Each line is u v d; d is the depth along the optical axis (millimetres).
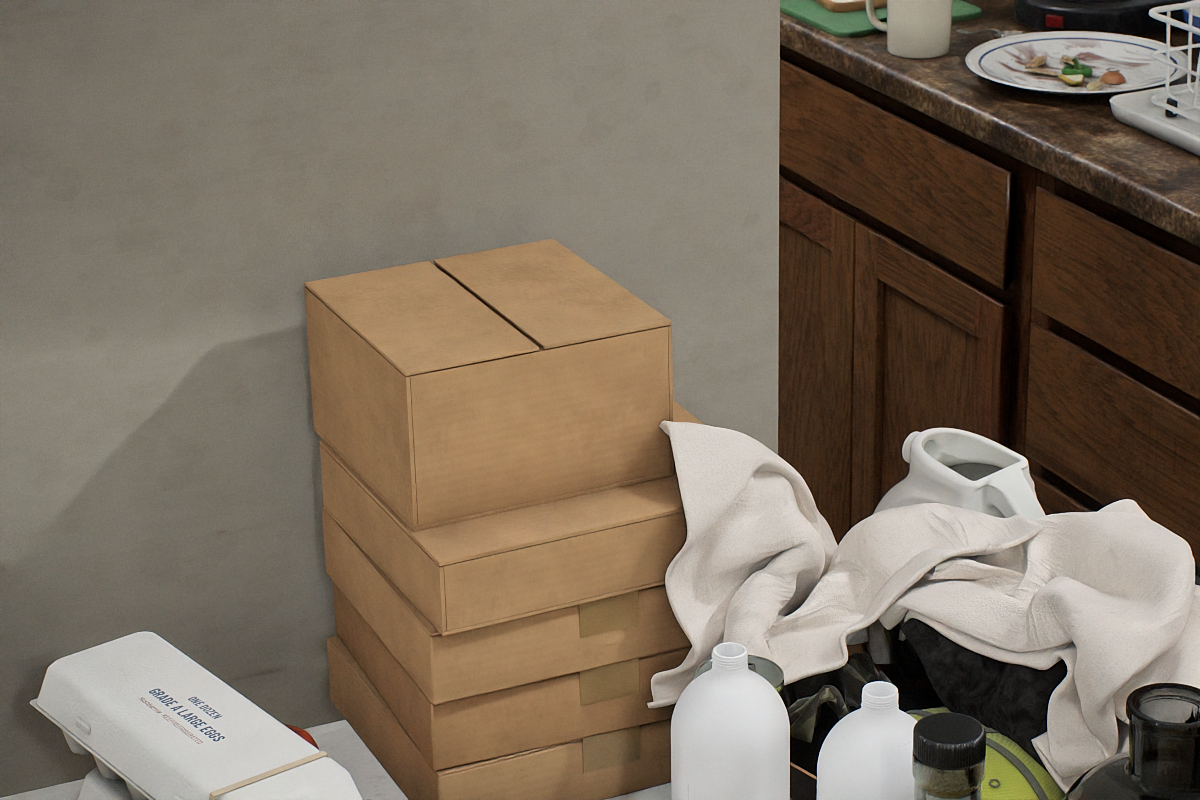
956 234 3311
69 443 2157
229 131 2124
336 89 2149
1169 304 2933
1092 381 3097
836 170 3559
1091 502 3183
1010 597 1976
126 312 2139
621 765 2114
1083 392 3118
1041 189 3124
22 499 2157
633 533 2033
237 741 1881
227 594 2263
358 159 2178
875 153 3457
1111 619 1900
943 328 3399
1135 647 1883
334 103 2153
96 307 2127
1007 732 1950
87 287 2119
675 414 2210
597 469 2067
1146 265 2959
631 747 2113
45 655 2212
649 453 2083
